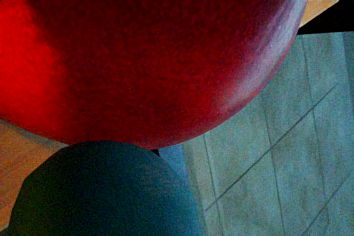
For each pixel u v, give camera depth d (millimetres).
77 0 131
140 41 134
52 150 233
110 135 154
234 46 142
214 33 138
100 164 107
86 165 107
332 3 447
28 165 224
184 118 151
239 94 153
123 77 139
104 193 103
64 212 102
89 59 136
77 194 103
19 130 221
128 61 136
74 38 134
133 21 132
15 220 107
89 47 135
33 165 226
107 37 134
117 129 151
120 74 138
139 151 113
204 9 135
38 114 153
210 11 136
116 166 107
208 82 144
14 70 144
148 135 154
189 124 154
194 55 139
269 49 150
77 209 102
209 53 140
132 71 138
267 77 159
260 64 151
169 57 137
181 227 106
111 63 136
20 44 139
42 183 107
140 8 131
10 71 145
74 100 144
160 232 103
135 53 135
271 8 143
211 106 151
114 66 137
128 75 138
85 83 140
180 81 141
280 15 146
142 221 102
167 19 133
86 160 108
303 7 154
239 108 162
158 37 134
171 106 146
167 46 136
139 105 144
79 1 131
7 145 217
